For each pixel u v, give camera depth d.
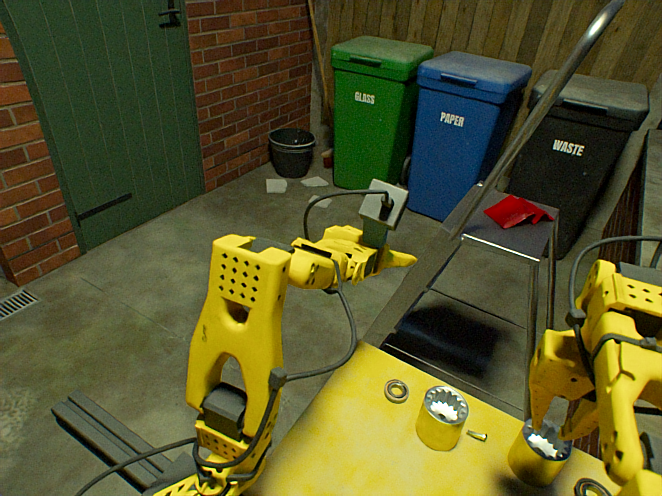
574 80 2.123
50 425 1.462
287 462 0.463
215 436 0.335
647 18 2.230
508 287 2.230
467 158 2.381
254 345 0.295
